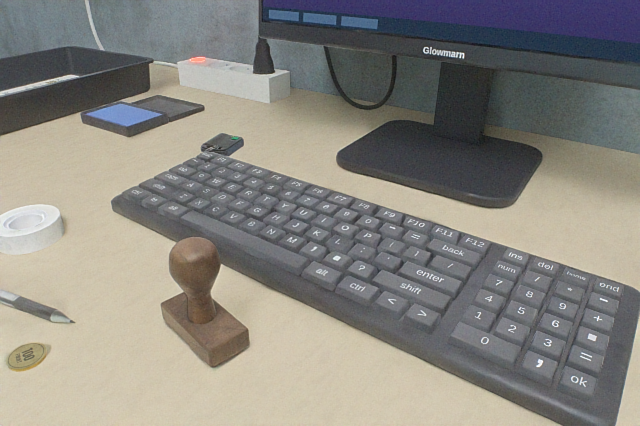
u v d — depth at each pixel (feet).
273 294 1.185
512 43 1.493
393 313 1.041
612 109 1.989
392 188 1.695
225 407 0.895
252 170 1.625
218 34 3.019
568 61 1.427
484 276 1.157
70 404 0.894
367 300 1.072
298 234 1.306
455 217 1.519
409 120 2.218
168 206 1.437
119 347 1.025
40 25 4.091
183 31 3.176
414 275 1.137
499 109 2.252
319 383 0.946
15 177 1.764
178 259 0.916
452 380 0.953
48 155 1.947
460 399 0.912
